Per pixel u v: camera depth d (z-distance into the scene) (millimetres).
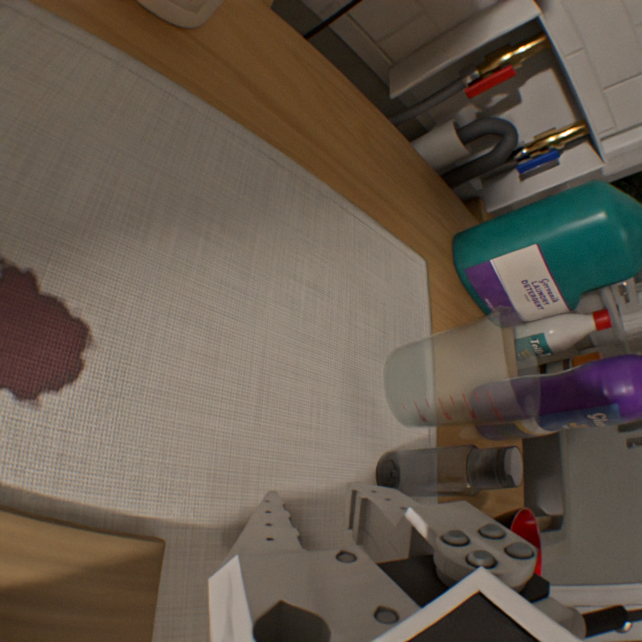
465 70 419
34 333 148
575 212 376
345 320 301
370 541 125
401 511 117
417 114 487
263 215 266
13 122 153
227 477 199
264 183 274
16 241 149
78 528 134
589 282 418
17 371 140
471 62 440
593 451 1151
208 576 175
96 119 189
